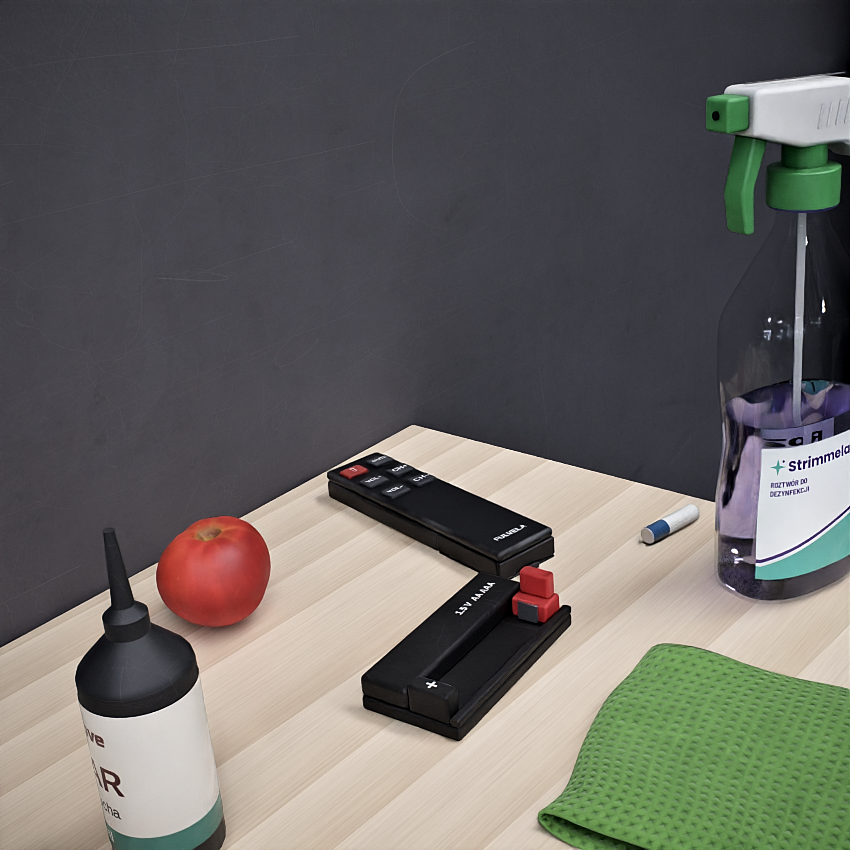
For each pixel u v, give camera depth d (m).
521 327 1.041
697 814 0.521
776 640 0.647
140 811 0.500
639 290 1.181
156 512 0.773
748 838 0.506
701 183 1.235
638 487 0.821
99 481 0.734
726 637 0.653
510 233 1.003
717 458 1.388
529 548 0.729
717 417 1.367
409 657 0.623
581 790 0.540
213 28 0.734
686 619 0.672
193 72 0.729
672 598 0.692
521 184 1.002
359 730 0.604
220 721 0.619
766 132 0.581
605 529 0.771
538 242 1.036
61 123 0.668
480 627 0.649
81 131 0.679
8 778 0.590
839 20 1.412
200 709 0.506
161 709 0.486
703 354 1.311
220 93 0.747
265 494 0.844
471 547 0.731
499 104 0.959
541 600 0.664
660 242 1.194
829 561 0.676
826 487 0.657
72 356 0.702
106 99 0.687
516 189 0.998
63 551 0.724
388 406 0.927
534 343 1.061
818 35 1.377
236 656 0.672
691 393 1.307
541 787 0.556
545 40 0.989
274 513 0.826
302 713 0.620
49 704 0.644
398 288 0.909
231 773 0.581
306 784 0.570
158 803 0.499
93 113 0.682
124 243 0.715
